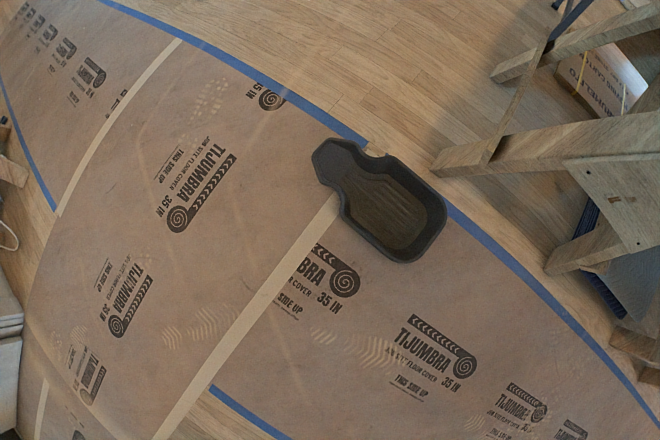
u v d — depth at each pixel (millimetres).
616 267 634
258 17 890
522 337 785
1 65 942
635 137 245
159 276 806
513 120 851
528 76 549
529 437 743
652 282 618
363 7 893
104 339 783
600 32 393
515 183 831
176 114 854
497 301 797
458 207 824
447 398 769
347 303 800
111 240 816
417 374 779
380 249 737
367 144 841
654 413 706
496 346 784
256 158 837
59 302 793
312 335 792
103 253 812
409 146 840
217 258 811
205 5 903
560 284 799
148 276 806
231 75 865
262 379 778
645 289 617
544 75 873
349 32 880
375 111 850
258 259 811
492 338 786
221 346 787
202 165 837
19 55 936
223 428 760
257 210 823
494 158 567
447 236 816
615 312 736
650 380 649
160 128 850
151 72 873
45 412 733
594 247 513
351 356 786
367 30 881
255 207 824
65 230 819
